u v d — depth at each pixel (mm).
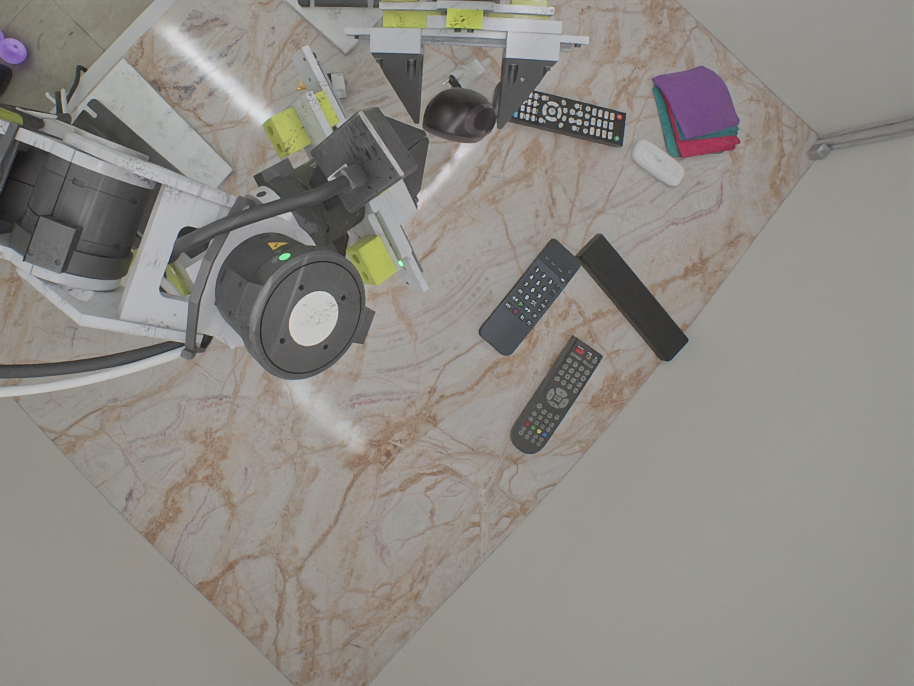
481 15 325
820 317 441
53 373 207
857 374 377
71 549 484
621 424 568
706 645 325
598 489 514
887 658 265
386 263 308
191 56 627
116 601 476
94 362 213
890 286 410
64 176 192
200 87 623
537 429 569
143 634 470
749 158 620
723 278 605
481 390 591
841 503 324
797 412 392
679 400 516
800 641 293
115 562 510
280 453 582
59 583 449
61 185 192
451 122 363
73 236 186
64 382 206
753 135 623
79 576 468
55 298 182
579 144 620
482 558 570
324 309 198
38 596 427
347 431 585
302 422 586
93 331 593
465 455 583
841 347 403
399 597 565
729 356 501
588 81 628
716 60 633
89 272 199
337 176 221
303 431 585
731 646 315
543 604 450
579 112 601
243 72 625
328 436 584
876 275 427
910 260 414
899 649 264
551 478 580
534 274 583
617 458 528
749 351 482
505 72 350
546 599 452
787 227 571
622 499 475
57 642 412
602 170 617
